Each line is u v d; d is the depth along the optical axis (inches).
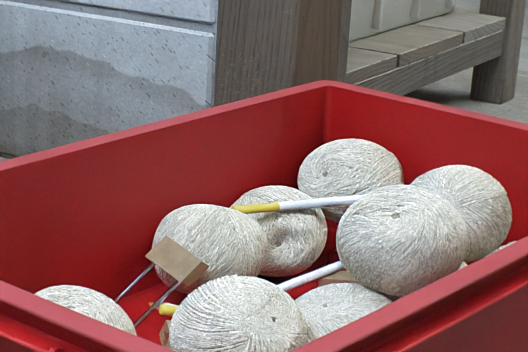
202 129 41.07
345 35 50.08
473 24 62.29
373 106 44.54
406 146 44.12
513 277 31.48
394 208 33.87
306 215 41.28
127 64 49.25
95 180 38.06
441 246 33.39
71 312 26.52
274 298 32.37
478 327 31.23
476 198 37.36
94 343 26.43
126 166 38.90
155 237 39.30
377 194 34.23
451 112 42.66
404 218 33.57
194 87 47.95
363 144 43.16
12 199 35.77
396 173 43.01
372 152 42.89
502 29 64.47
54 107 51.90
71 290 32.47
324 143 46.22
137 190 39.57
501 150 41.82
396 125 44.15
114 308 32.33
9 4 51.46
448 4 63.70
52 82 51.53
